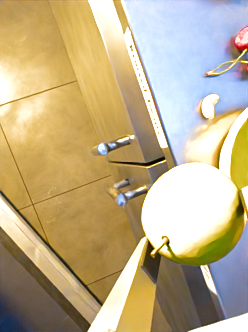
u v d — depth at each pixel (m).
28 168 1.129
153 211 0.171
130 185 0.688
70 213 1.172
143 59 0.298
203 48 0.308
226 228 0.159
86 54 0.613
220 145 0.320
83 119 1.153
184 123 0.311
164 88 0.304
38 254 1.014
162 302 0.927
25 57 1.096
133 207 0.773
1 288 0.902
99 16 0.435
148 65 0.299
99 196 1.188
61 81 1.126
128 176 0.668
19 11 1.080
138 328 0.143
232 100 0.319
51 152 1.140
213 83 0.313
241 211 0.168
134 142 0.485
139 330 0.143
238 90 0.319
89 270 1.204
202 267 0.352
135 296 0.155
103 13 0.436
